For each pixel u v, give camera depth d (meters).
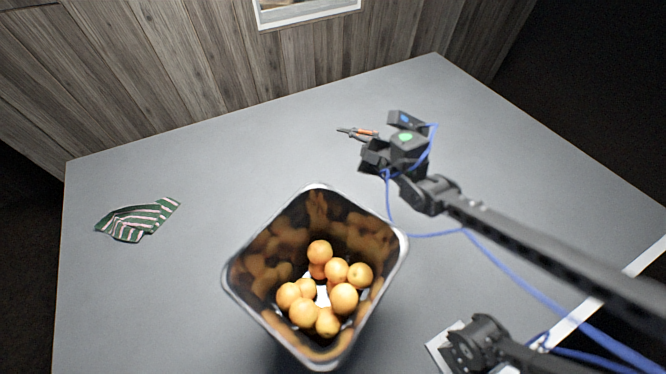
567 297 0.731
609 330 1.406
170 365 0.628
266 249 0.531
